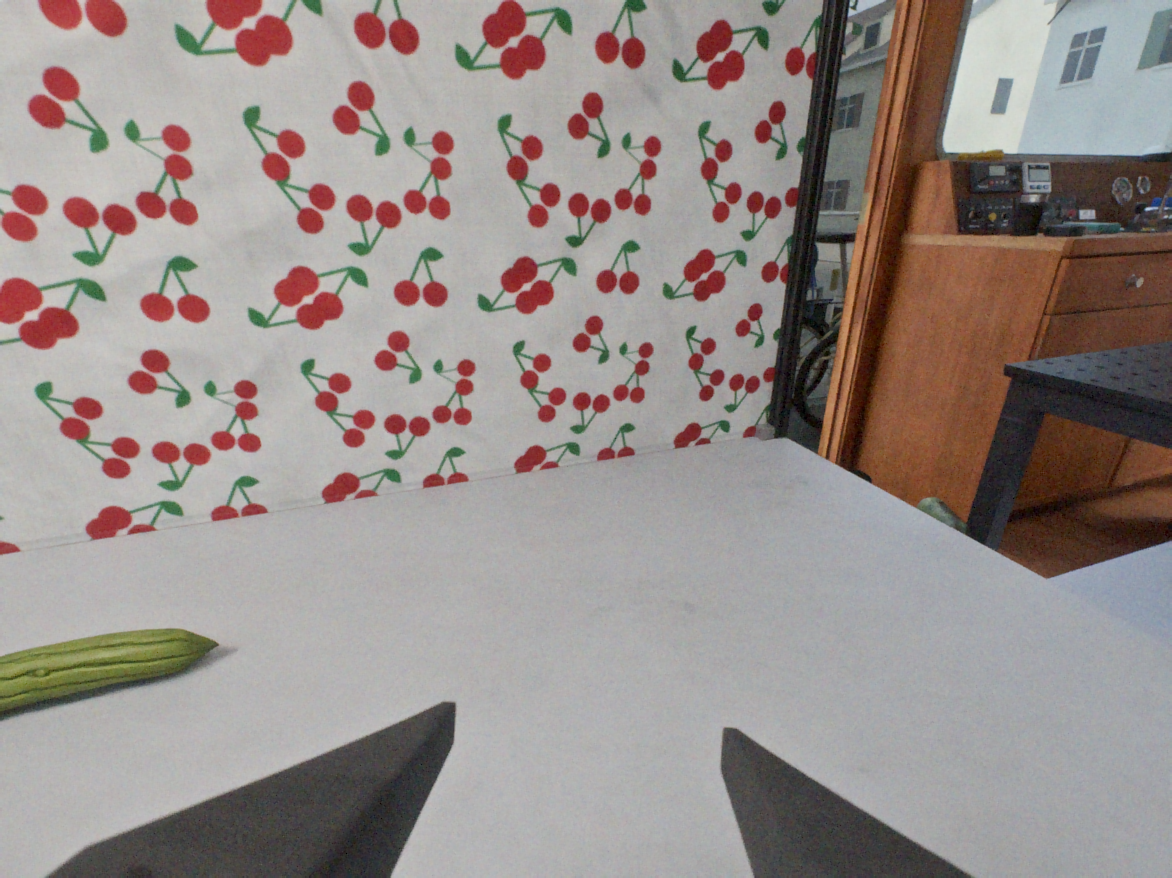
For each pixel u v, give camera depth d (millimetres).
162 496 550
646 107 556
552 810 289
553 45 510
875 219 1843
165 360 507
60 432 502
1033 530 1814
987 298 1610
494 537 536
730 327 685
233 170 470
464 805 293
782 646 395
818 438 2577
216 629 422
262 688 368
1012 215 1748
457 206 536
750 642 399
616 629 414
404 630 418
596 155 558
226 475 562
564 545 521
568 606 440
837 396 2114
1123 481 1888
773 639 402
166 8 420
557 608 438
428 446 619
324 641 408
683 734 330
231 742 331
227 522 572
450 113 504
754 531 537
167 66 432
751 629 412
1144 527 1819
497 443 645
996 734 326
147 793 302
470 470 647
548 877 260
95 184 445
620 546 517
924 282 1795
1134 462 1866
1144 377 891
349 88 474
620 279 616
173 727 341
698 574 475
